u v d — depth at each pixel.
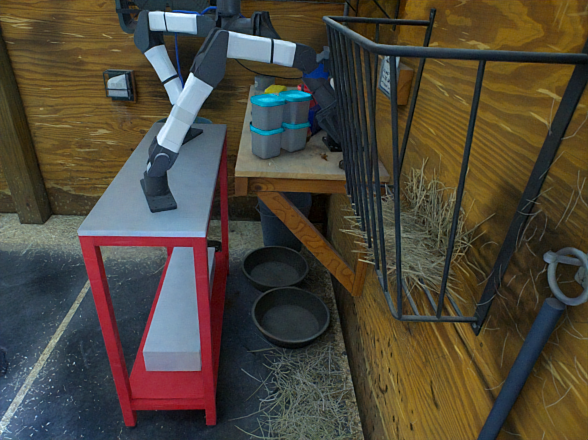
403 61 1.094
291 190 1.239
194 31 1.289
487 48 0.678
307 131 1.374
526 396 0.554
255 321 1.707
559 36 0.513
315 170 1.186
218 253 2.020
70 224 2.475
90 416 1.399
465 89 0.748
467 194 0.730
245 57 0.993
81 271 2.084
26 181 2.301
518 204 0.577
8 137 2.166
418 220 0.946
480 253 0.680
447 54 0.454
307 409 1.460
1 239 2.303
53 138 2.295
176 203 1.064
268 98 1.219
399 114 1.115
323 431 1.390
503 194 0.619
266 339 1.741
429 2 0.928
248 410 1.446
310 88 1.096
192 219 1.016
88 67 2.099
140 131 2.280
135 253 2.242
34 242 2.292
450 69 0.812
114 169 2.399
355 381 1.517
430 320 0.670
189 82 0.985
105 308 1.079
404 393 1.010
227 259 2.004
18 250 2.217
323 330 1.680
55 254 2.201
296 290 1.909
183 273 1.710
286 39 2.041
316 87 1.085
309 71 1.048
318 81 1.079
